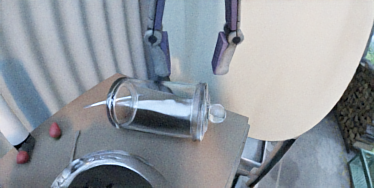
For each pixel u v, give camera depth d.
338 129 1.084
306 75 0.237
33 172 0.132
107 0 0.302
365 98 0.726
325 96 0.231
